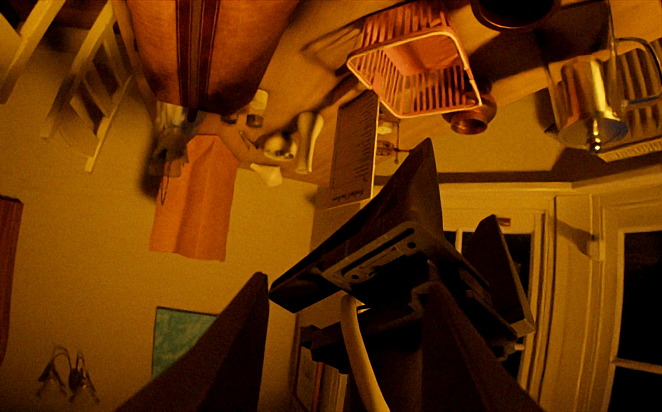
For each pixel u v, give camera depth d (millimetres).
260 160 1073
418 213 106
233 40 235
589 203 749
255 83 338
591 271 719
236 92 332
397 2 339
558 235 814
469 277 116
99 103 769
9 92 361
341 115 587
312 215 1781
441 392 55
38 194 1234
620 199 665
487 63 416
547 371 753
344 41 431
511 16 258
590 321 662
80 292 1283
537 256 865
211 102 352
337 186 552
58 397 1055
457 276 110
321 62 492
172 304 1456
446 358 55
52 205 1261
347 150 539
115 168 1403
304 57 483
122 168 1417
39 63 1251
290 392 1633
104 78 1400
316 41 439
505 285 161
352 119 541
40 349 1163
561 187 785
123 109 1435
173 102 356
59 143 1292
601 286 686
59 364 1193
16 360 1100
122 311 1356
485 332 122
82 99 1349
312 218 1779
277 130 800
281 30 253
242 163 1132
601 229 713
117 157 1410
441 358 57
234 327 54
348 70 505
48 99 1272
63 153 1298
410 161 166
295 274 151
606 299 689
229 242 1596
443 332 58
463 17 339
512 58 389
